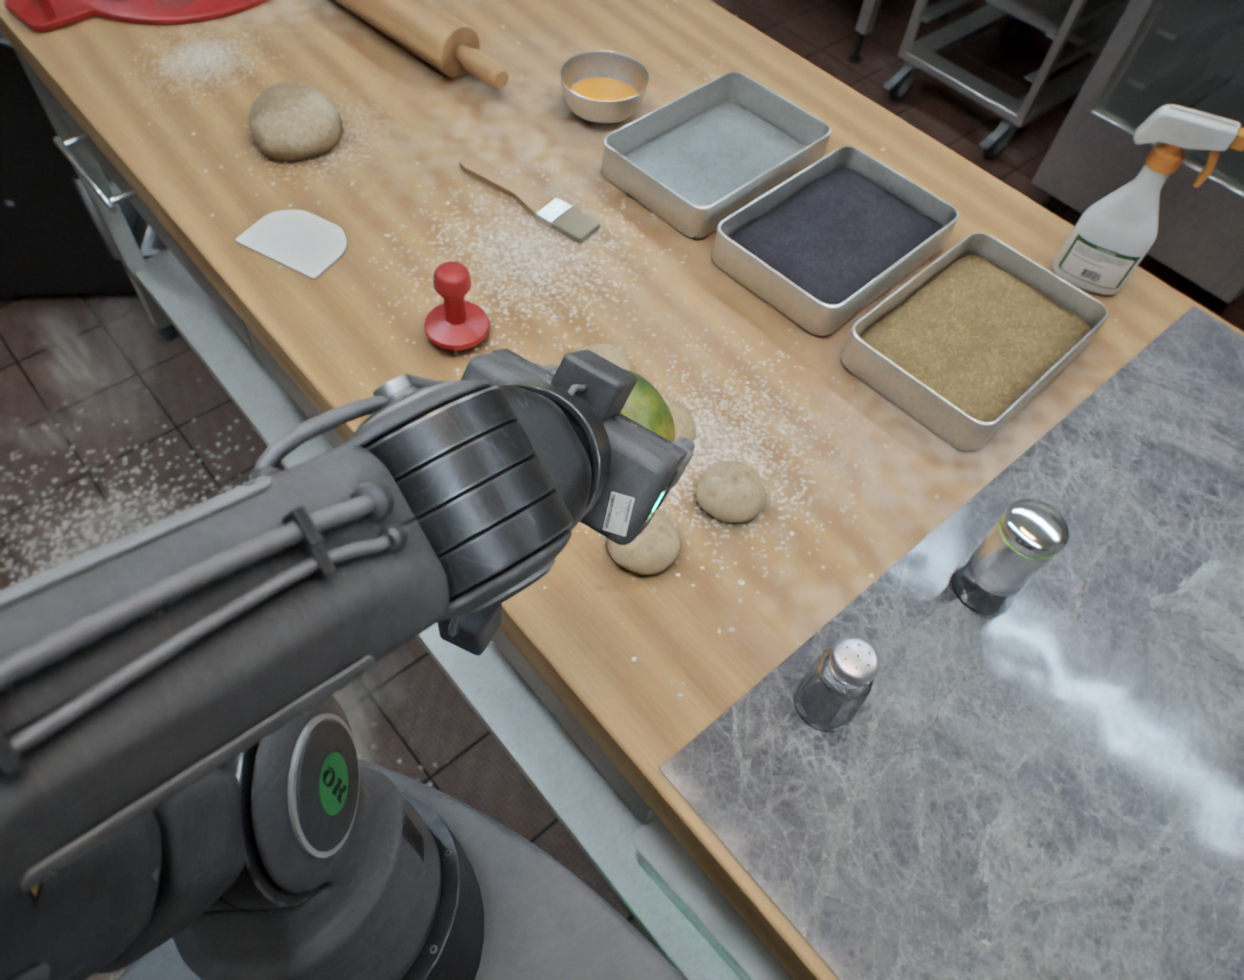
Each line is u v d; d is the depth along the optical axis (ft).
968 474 2.991
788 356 3.247
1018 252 3.399
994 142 8.727
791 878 2.236
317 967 1.504
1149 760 2.461
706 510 2.808
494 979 1.840
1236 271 7.222
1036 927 2.204
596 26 4.451
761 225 3.517
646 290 3.403
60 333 6.987
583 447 1.283
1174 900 2.258
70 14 4.186
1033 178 8.147
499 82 3.939
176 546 0.802
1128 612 2.720
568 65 3.957
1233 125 2.948
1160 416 3.179
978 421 2.910
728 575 2.721
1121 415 3.172
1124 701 2.555
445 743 5.336
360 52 4.207
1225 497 2.991
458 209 3.609
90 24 4.217
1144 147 7.274
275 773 1.345
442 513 0.962
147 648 0.734
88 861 1.021
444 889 1.789
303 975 1.498
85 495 6.169
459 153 3.815
